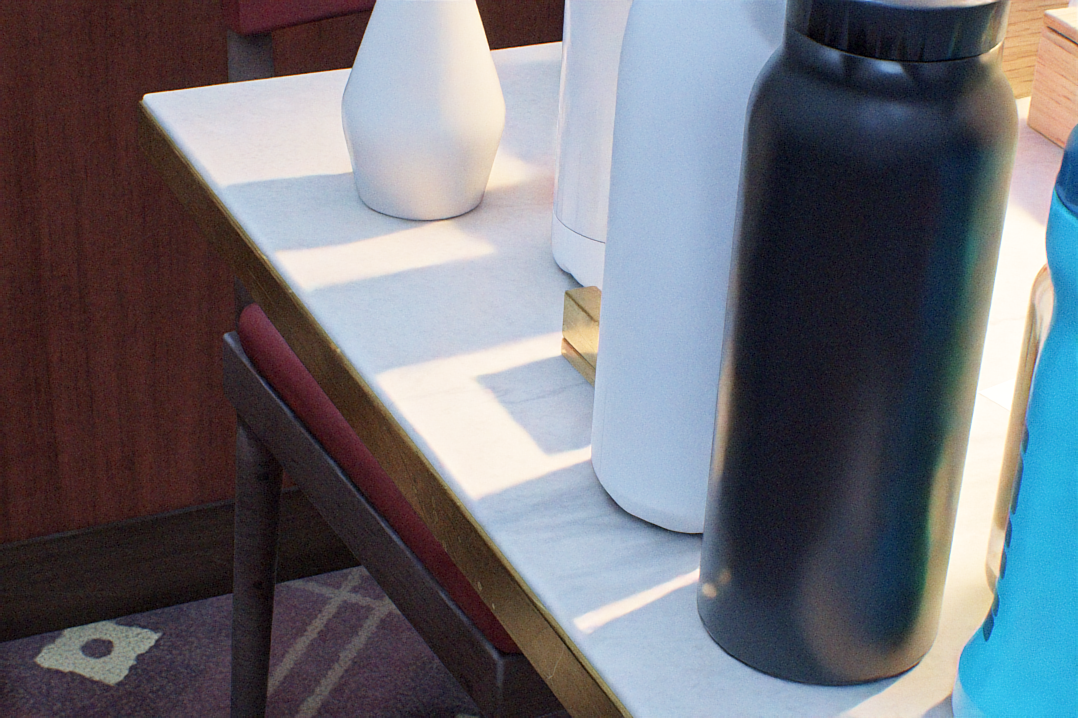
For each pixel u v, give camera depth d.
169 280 1.863
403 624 1.989
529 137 1.052
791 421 0.653
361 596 2.023
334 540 2.042
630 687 0.689
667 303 0.717
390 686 1.910
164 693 1.889
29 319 1.826
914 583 0.681
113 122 1.778
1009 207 1.006
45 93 1.743
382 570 1.370
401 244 0.949
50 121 1.755
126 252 1.835
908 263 0.622
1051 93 1.066
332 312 0.893
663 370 0.729
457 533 0.787
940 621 0.726
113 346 1.870
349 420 0.873
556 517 0.770
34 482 1.898
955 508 0.686
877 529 0.665
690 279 0.710
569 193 0.901
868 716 0.681
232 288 1.891
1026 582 0.634
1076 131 0.592
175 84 1.785
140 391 1.900
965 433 0.670
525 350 0.872
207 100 1.075
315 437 1.438
